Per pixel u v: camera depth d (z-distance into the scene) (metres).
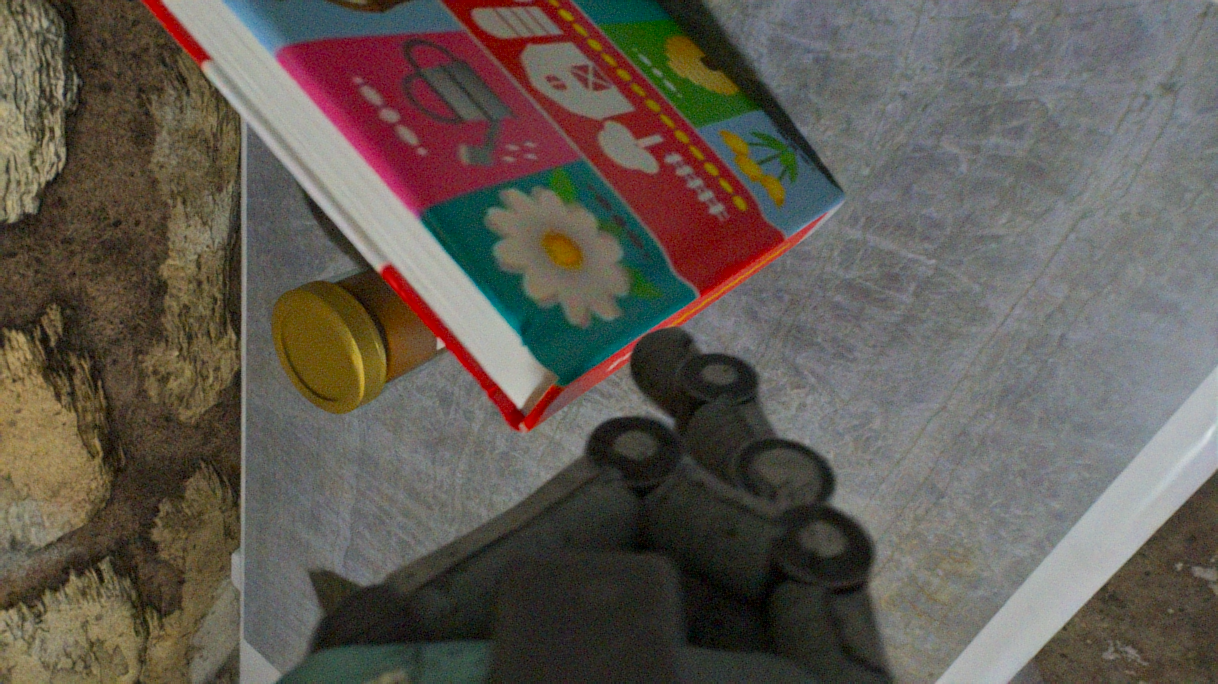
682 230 0.239
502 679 0.054
